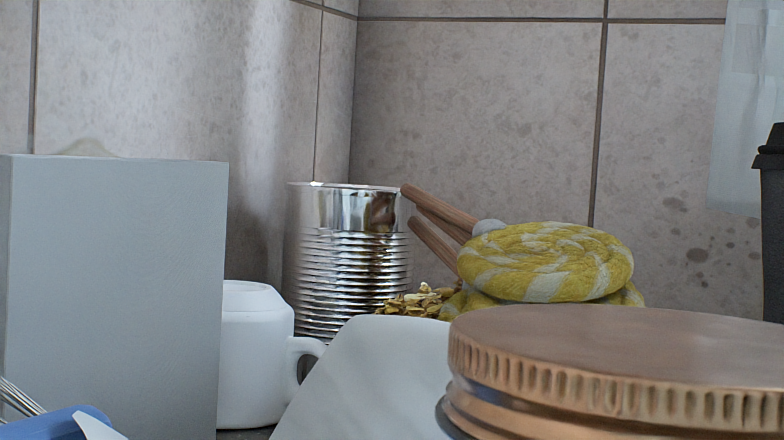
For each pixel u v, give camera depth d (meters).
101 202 0.385
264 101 0.613
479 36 0.681
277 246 0.641
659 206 0.638
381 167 0.713
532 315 0.131
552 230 0.461
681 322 0.133
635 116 0.642
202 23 0.550
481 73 0.681
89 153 0.478
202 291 0.432
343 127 0.708
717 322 0.134
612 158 0.648
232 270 0.596
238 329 0.471
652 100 0.637
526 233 0.458
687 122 0.629
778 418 0.095
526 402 0.103
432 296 0.500
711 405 0.095
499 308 0.135
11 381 0.361
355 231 0.547
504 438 0.106
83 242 0.380
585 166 0.656
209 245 0.433
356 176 0.721
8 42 0.428
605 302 0.425
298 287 0.559
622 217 0.647
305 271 0.555
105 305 0.391
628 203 0.645
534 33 0.666
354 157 0.721
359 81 0.718
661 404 0.096
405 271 0.567
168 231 0.414
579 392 0.099
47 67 0.449
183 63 0.538
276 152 0.630
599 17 0.649
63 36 0.456
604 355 0.107
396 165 0.709
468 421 0.112
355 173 0.722
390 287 0.558
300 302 0.558
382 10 0.708
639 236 0.644
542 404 0.102
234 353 0.472
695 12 0.625
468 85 0.685
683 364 0.104
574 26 0.655
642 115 0.640
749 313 0.619
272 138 0.625
